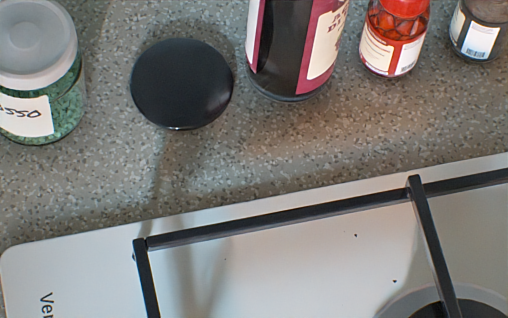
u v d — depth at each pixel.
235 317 0.951
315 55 0.964
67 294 0.951
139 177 0.996
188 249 0.970
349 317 0.955
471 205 0.996
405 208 0.993
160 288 0.957
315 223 0.984
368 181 1.000
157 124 1.011
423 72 1.046
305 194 0.993
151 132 1.012
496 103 1.039
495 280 0.973
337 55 1.048
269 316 0.952
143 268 0.937
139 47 1.042
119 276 0.959
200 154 1.007
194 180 0.998
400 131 1.024
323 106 1.029
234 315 0.951
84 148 1.004
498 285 0.972
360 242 0.979
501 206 0.997
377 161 1.013
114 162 1.000
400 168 1.011
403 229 0.986
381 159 1.013
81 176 0.994
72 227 0.977
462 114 1.033
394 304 0.959
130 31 1.047
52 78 0.925
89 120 1.013
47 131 0.979
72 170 0.996
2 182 0.989
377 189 0.998
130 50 1.040
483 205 0.997
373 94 1.036
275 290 0.961
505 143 1.025
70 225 0.978
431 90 1.040
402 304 0.959
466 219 0.992
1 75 0.916
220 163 1.005
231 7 1.061
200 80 1.025
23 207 0.982
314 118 1.025
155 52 1.034
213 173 1.001
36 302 0.947
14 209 0.981
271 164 1.007
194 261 0.966
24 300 0.947
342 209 0.964
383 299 0.962
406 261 0.975
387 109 1.031
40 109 0.948
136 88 1.021
